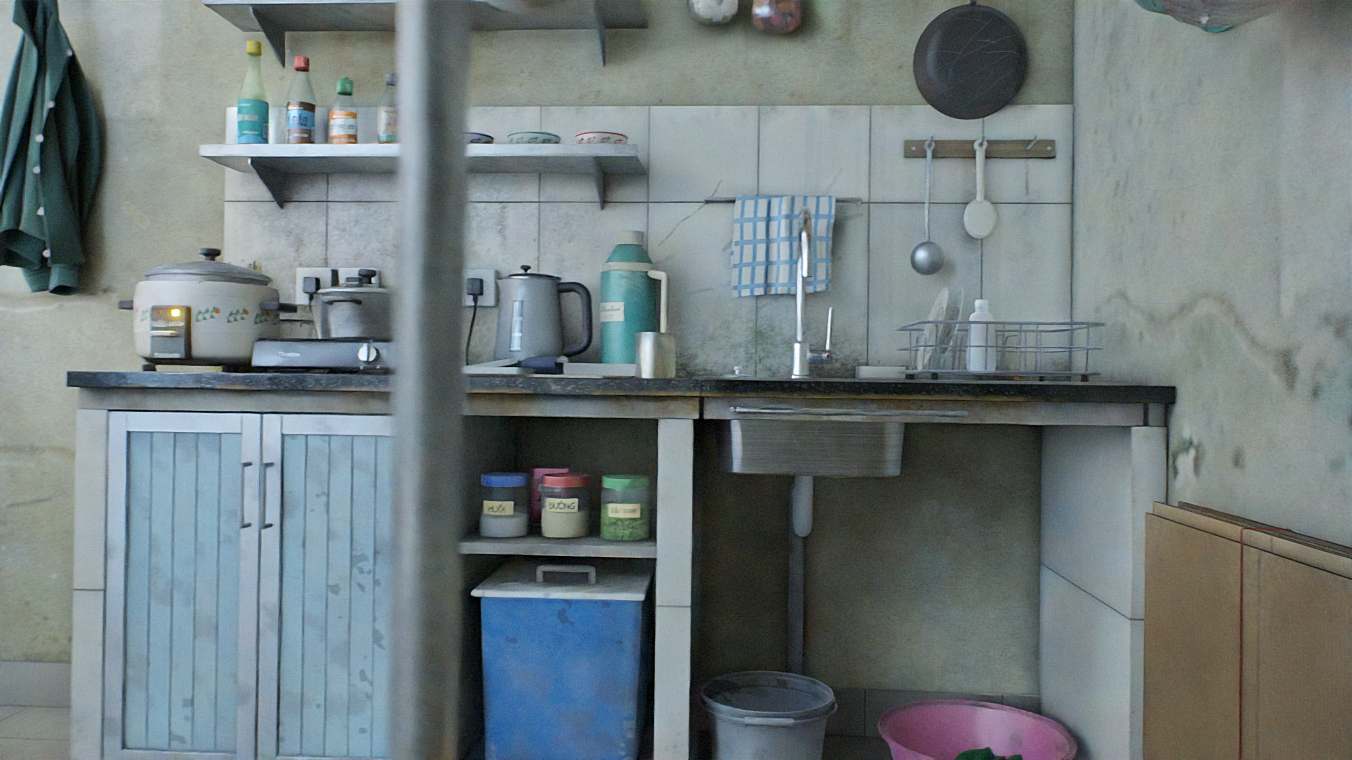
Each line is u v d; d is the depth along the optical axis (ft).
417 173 0.876
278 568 5.905
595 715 5.939
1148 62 5.949
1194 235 5.310
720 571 7.440
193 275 6.221
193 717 5.956
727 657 7.432
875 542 7.369
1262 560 4.072
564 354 7.093
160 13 7.750
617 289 6.962
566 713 5.946
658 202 7.458
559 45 7.548
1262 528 4.219
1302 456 4.259
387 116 7.232
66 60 7.443
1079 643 6.414
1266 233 4.577
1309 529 4.199
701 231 7.435
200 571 5.958
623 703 5.937
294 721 5.915
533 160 7.065
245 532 5.919
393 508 0.884
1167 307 5.637
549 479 6.093
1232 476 4.864
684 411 5.758
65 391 7.776
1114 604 5.823
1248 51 4.764
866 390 5.595
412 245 0.878
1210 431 5.099
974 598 7.320
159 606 5.973
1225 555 4.371
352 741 5.891
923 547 7.346
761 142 7.412
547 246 7.509
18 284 7.807
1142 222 6.007
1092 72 6.911
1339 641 3.557
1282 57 4.461
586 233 7.491
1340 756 3.543
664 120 7.460
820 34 7.423
